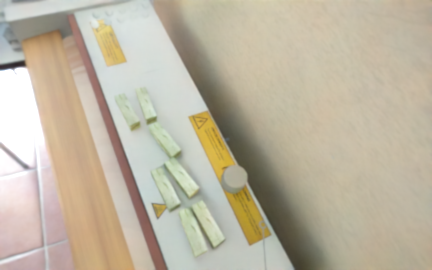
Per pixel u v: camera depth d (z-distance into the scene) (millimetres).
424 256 381
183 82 730
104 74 713
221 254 543
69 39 801
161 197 582
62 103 713
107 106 672
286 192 681
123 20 807
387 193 403
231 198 597
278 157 659
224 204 590
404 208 385
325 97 452
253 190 875
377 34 336
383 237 439
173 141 617
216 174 619
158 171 578
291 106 544
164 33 806
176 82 727
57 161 645
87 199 609
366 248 484
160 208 570
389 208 409
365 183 435
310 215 616
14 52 970
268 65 569
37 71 755
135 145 630
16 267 1305
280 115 591
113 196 612
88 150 658
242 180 579
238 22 619
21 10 770
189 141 651
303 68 476
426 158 333
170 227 556
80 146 662
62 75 751
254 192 873
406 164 359
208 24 766
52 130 679
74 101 716
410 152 349
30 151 1575
